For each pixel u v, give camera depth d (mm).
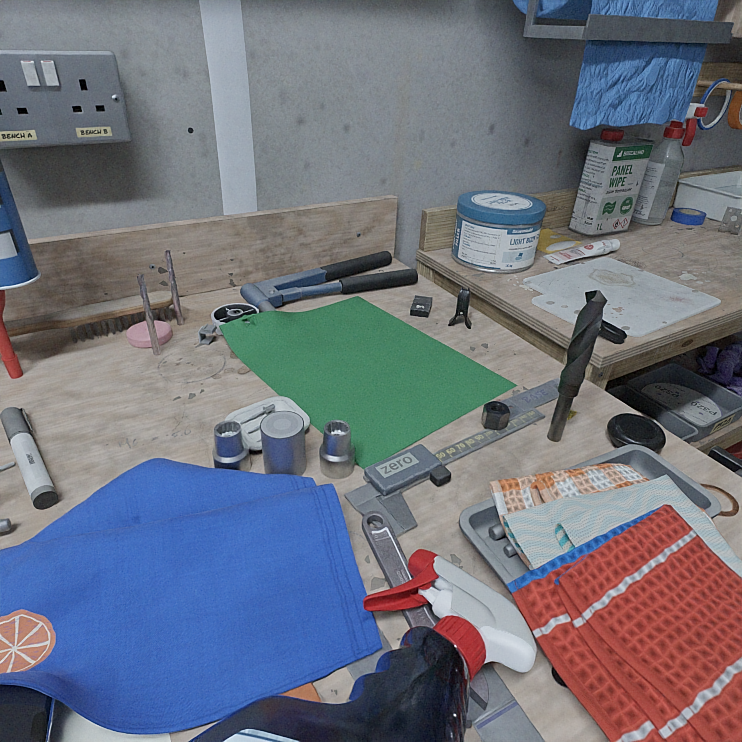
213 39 612
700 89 1039
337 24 671
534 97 878
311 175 753
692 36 690
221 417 506
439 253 897
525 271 840
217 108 649
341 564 366
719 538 357
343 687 302
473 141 861
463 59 781
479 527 393
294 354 605
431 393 548
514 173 938
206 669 305
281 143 710
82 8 542
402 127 786
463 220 822
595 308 410
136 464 449
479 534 391
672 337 685
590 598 316
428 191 866
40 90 521
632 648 297
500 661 292
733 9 907
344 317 687
